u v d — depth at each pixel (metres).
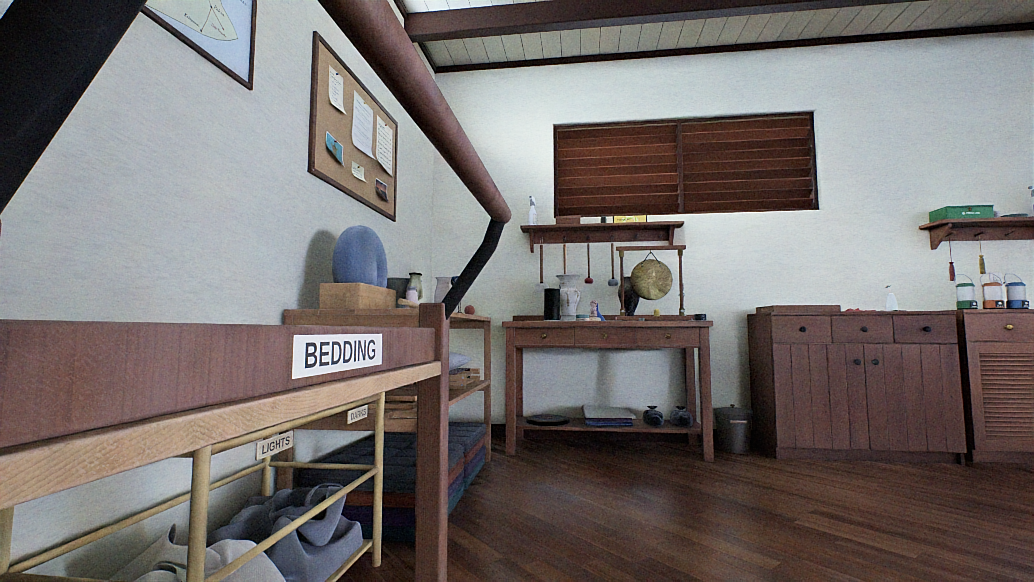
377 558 1.524
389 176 2.755
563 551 1.627
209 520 1.413
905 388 2.706
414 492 1.690
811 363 2.781
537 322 2.923
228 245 1.504
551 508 2.021
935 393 2.684
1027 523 1.857
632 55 3.483
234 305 1.526
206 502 0.829
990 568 1.506
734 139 3.447
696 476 2.462
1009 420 2.692
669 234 3.308
